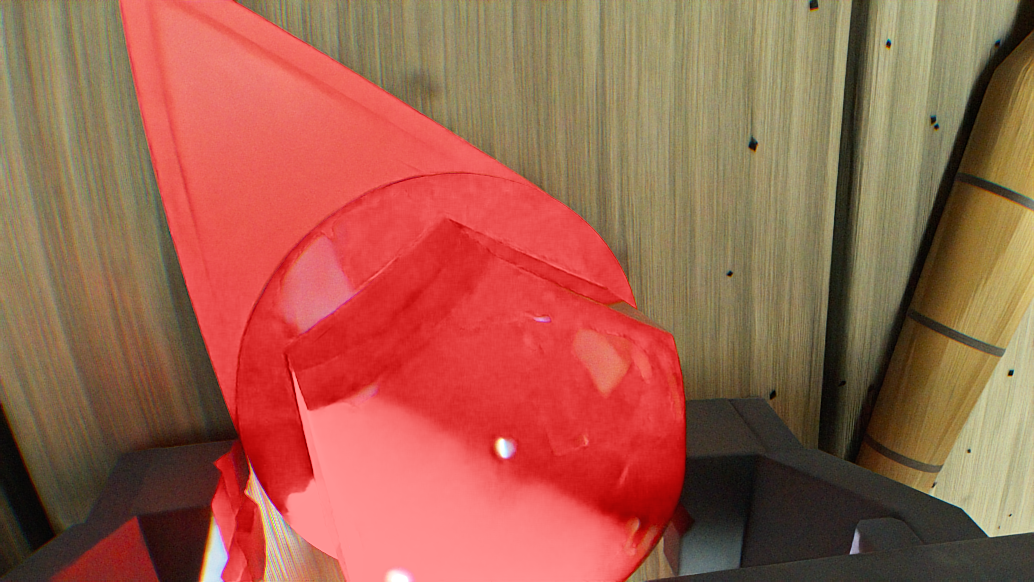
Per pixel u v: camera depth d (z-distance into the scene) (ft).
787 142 0.367
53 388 0.210
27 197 0.174
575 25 0.274
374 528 0.209
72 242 0.193
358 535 0.211
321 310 0.234
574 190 0.315
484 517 0.216
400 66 0.242
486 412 0.207
